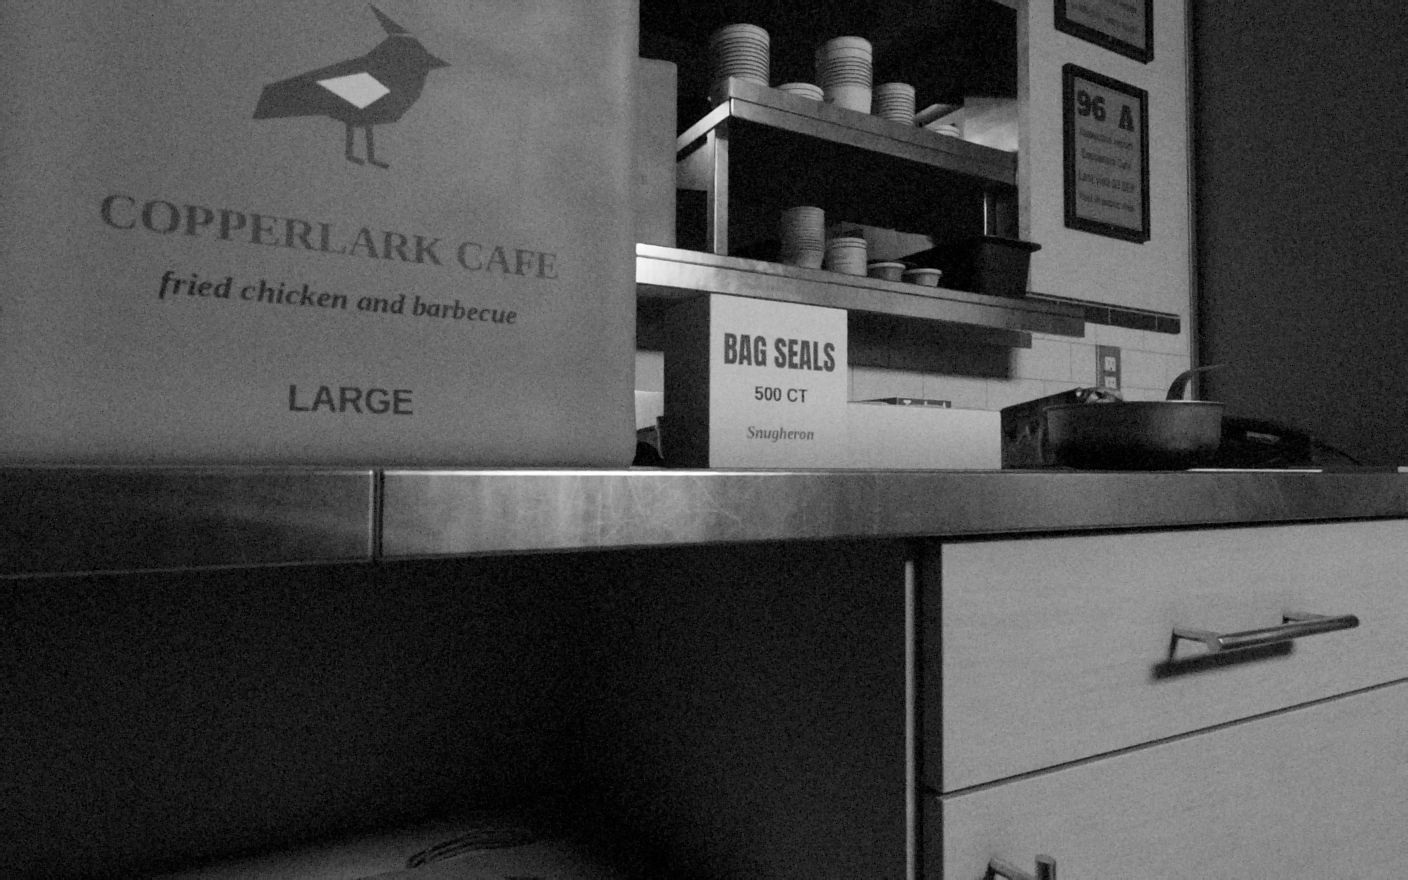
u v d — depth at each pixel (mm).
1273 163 1606
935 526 489
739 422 509
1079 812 560
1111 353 1573
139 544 301
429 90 452
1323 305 1524
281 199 415
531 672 977
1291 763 689
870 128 1315
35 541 287
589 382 491
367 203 435
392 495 344
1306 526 713
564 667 997
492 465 462
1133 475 581
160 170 391
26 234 365
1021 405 1067
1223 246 1685
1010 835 528
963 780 510
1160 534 614
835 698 578
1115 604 586
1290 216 1577
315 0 426
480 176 464
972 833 512
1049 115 1517
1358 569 753
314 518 329
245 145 408
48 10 371
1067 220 1520
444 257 453
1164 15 1700
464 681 939
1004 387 1437
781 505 437
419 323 445
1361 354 1470
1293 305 1568
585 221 493
